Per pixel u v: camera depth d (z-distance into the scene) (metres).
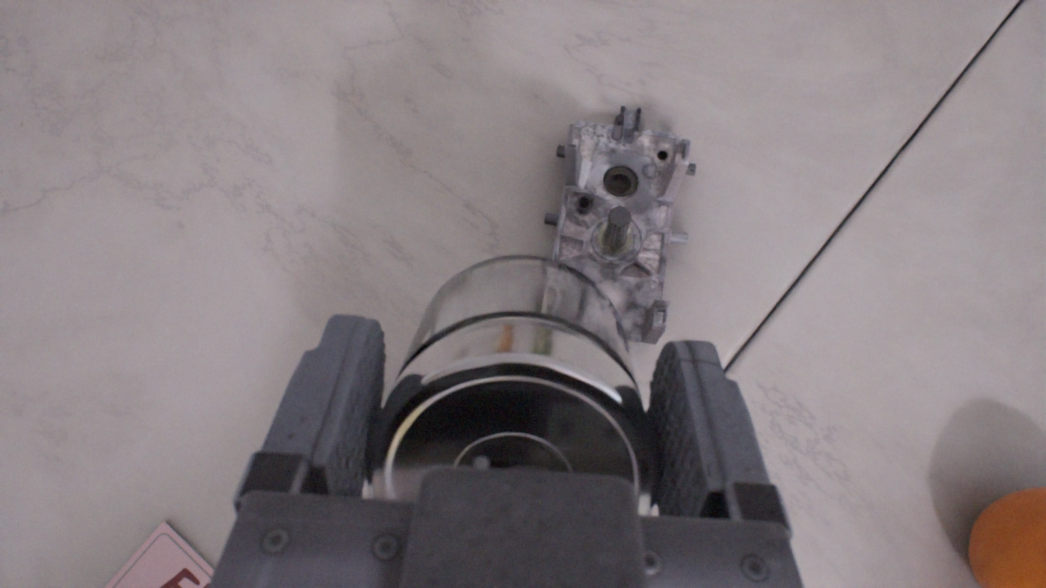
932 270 0.308
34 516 0.291
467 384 0.153
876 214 0.317
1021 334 0.298
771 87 0.338
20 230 0.331
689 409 0.146
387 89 0.346
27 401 0.306
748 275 0.310
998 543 0.246
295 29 0.359
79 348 0.312
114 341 0.312
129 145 0.342
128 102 0.350
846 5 0.351
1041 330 0.298
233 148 0.340
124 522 0.289
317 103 0.345
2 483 0.295
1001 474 0.281
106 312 0.317
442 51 0.352
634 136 0.324
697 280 0.311
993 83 0.334
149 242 0.326
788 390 0.295
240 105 0.347
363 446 0.159
